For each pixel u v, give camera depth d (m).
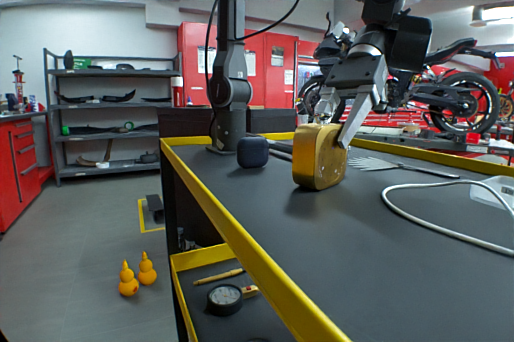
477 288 0.139
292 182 0.350
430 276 0.154
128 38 3.536
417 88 2.374
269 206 0.267
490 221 0.227
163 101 3.497
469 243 0.191
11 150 2.082
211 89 0.520
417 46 0.351
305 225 0.226
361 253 0.183
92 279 1.420
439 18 5.808
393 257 0.177
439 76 2.257
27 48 2.990
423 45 0.347
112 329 1.089
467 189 0.324
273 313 0.567
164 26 3.631
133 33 3.551
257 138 0.412
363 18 0.384
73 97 3.373
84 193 2.836
